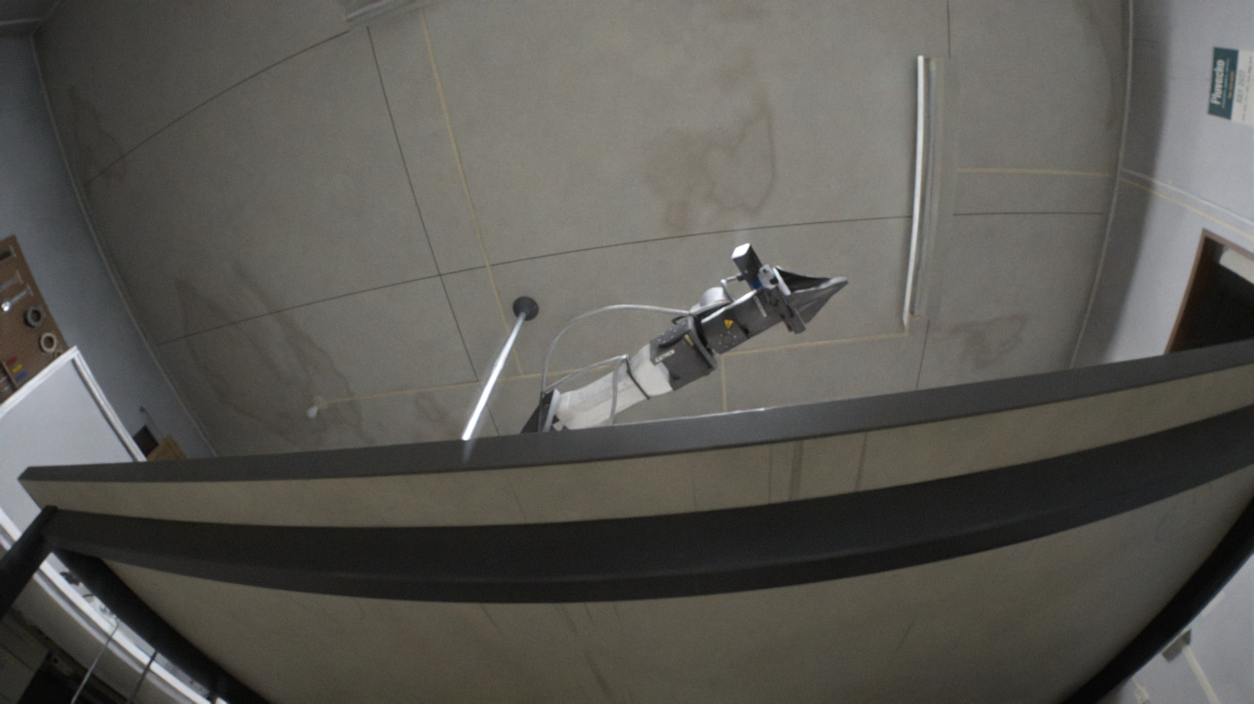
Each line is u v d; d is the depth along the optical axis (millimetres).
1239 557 277
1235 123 916
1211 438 197
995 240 2036
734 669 374
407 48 1685
